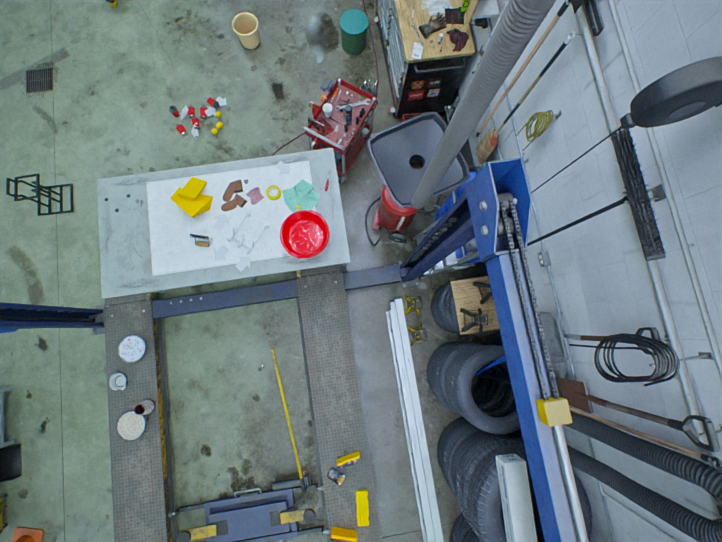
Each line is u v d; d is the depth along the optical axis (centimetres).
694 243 153.4
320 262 298.4
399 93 370.6
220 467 357.4
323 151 313.8
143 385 351.5
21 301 379.1
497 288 155.7
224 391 368.7
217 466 357.5
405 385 336.1
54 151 406.0
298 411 367.0
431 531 317.1
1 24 429.6
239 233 300.8
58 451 356.9
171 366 371.6
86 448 357.8
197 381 369.8
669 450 166.1
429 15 321.1
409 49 315.4
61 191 395.9
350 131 342.6
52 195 397.8
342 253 299.9
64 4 435.4
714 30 134.1
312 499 354.4
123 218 301.1
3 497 344.1
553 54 223.9
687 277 158.7
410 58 314.0
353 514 336.9
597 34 175.2
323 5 441.9
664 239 167.1
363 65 430.0
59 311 321.0
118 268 294.5
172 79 422.5
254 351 375.5
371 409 368.7
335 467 343.1
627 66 173.0
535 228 272.5
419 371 375.5
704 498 166.3
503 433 270.5
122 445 342.6
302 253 298.9
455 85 361.7
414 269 316.5
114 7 428.0
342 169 373.4
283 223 288.4
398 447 363.4
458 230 190.0
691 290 157.8
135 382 351.8
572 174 222.8
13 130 408.9
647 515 202.8
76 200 397.4
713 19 133.9
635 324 191.3
